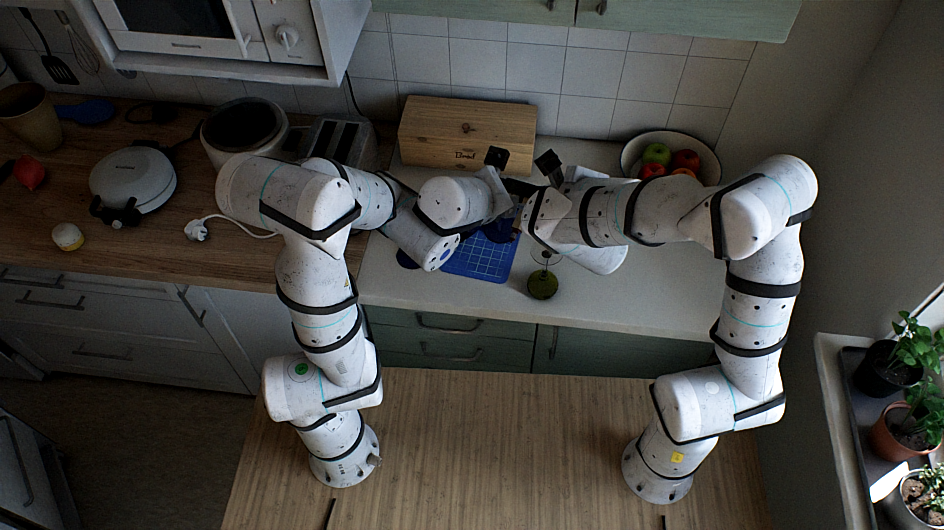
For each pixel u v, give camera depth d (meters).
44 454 2.142
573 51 1.633
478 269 1.599
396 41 1.676
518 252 1.632
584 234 1.112
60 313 1.955
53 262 1.620
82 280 1.767
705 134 1.795
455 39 1.648
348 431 1.282
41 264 1.635
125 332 2.003
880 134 1.462
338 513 1.406
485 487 1.437
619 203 1.040
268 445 1.493
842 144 1.642
